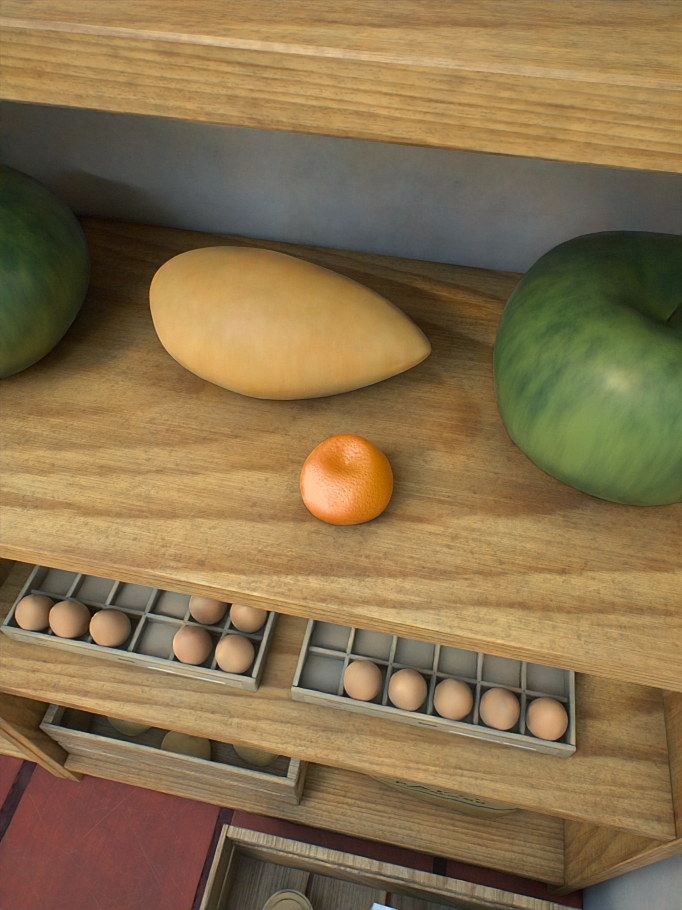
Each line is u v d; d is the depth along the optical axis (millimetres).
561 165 544
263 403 510
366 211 612
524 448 436
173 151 605
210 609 734
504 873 1048
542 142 167
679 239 424
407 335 457
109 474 465
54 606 726
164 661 717
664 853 690
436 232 614
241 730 701
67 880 1034
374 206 607
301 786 996
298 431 493
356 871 928
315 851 891
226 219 650
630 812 657
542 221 585
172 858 1055
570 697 699
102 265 620
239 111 177
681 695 686
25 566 822
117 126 597
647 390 357
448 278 614
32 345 476
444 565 422
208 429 493
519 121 164
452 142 172
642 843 719
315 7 179
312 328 440
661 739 701
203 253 468
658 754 692
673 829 648
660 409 356
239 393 494
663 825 650
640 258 414
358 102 169
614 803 662
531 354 403
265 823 1088
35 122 611
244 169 605
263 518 443
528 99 160
